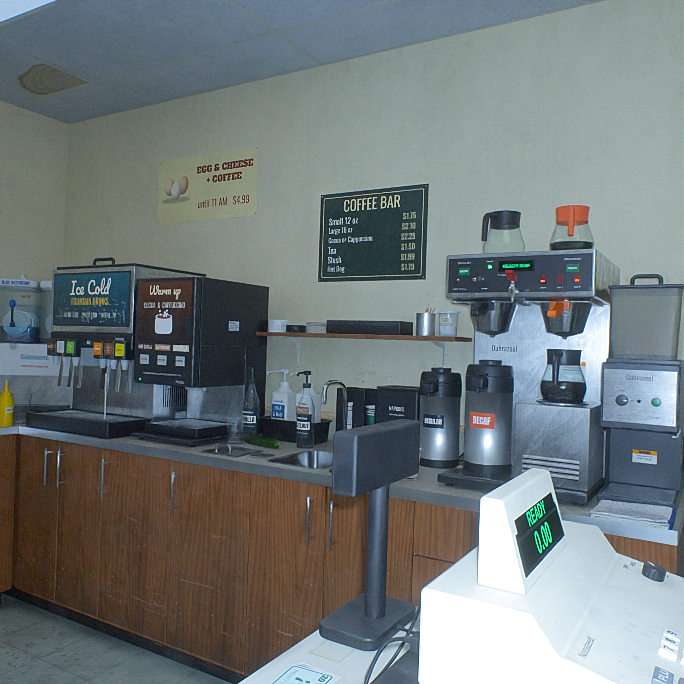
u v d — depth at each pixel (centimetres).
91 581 285.1
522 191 259.2
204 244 347.4
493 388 211.3
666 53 233.2
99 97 362.5
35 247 392.3
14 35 290.1
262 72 321.1
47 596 300.9
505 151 263.1
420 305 281.2
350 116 301.6
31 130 388.0
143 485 269.4
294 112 318.3
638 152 237.3
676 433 182.0
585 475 191.0
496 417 211.5
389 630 94.7
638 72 237.9
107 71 326.3
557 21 253.4
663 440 201.5
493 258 204.5
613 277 218.4
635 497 187.6
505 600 61.2
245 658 239.7
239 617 241.5
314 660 88.7
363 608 101.3
